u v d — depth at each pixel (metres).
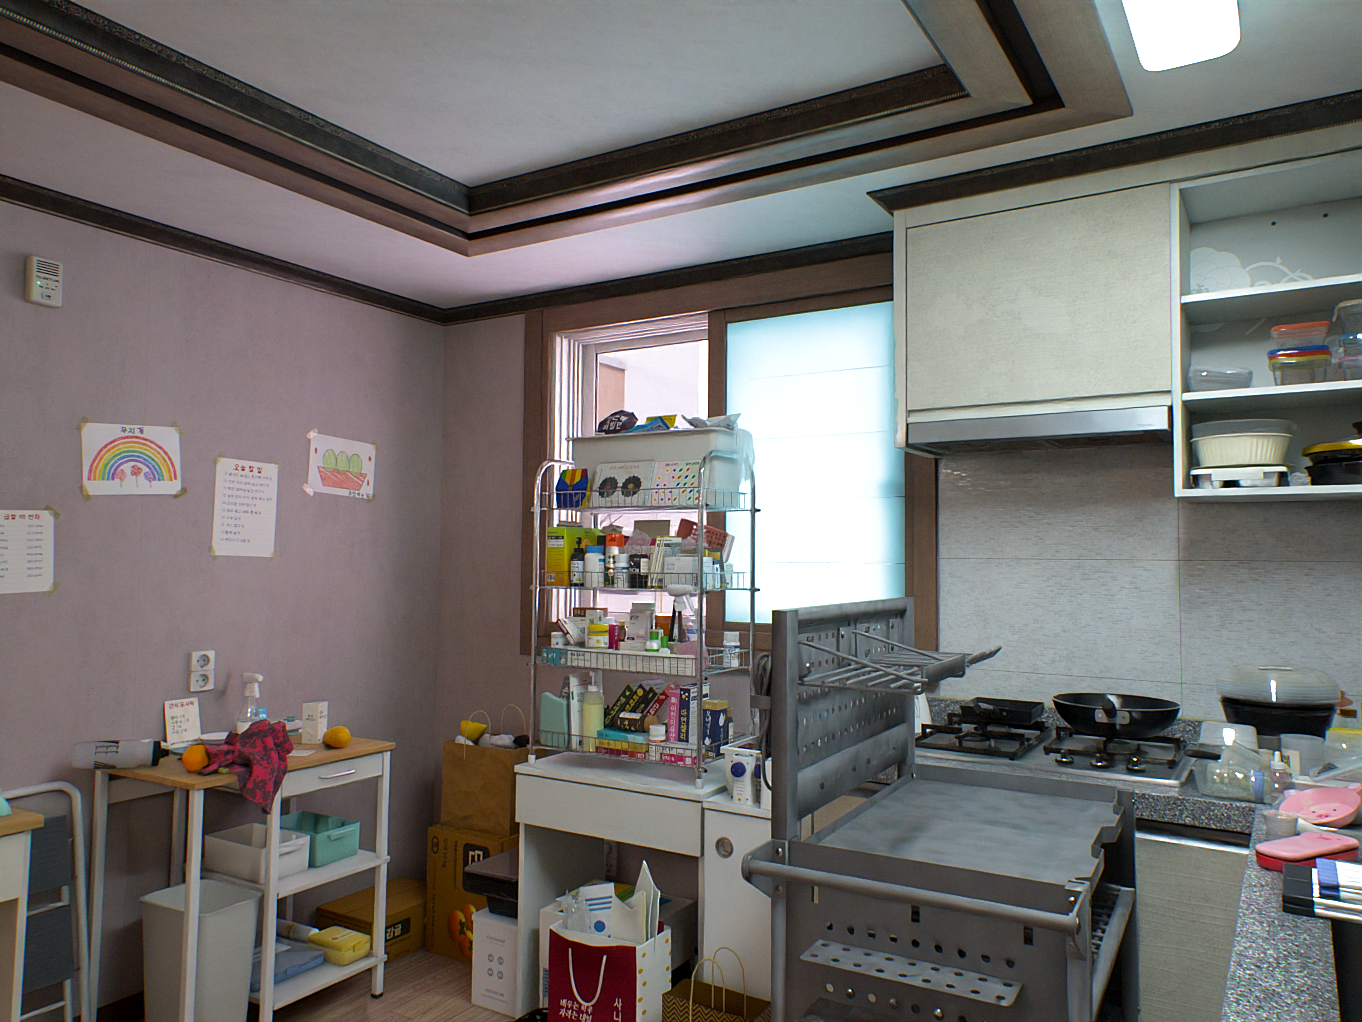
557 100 2.143
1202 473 2.174
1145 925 1.922
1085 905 1.232
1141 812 1.916
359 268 3.232
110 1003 2.719
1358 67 1.898
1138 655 2.470
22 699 2.544
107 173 2.463
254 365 3.118
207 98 2.048
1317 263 2.295
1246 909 1.280
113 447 2.744
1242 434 2.151
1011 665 2.629
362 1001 2.888
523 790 2.746
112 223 2.741
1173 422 2.189
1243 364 2.362
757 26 1.842
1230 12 1.615
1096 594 2.527
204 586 2.962
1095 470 2.542
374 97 2.141
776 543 3.040
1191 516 2.423
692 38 1.885
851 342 2.941
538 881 2.811
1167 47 1.716
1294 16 1.722
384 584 3.541
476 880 2.868
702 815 2.453
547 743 2.780
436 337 3.780
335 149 2.312
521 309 3.593
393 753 3.563
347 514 3.409
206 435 2.976
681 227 2.800
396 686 3.580
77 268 2.677
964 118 2.076
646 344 3.522
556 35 1.879
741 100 2.135
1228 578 2.376
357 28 1.866
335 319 3.384
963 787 1.923
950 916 1.314
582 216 2.686
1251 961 1.115
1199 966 1.873
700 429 2.648
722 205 2.624
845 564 2.917
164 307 2.876
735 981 2.357
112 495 2.740
